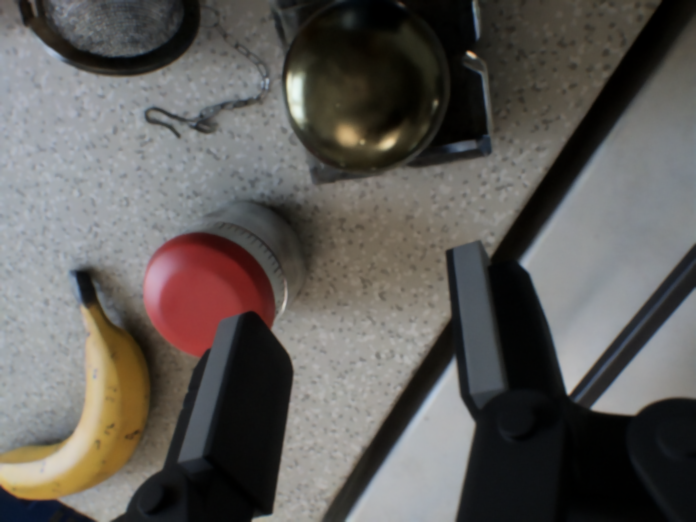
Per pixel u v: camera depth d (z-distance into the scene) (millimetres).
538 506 76
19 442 420
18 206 347
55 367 387
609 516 81
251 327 133
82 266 353
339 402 349
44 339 380
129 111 310
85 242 346
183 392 372
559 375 103
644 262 288
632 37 249
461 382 95
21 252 359
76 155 326
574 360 314
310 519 388
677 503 69
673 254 284
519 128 271
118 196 330
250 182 310
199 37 288
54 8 243
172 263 266
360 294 320
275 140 298
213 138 305
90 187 332
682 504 69
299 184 304
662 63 257
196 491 105
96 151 323
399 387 336
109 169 325
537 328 101
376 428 351
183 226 328
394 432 387
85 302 346
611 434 83
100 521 433
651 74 261
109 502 423
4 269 366
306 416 358
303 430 363
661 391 310
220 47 287
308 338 337
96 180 329
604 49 252
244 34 282
